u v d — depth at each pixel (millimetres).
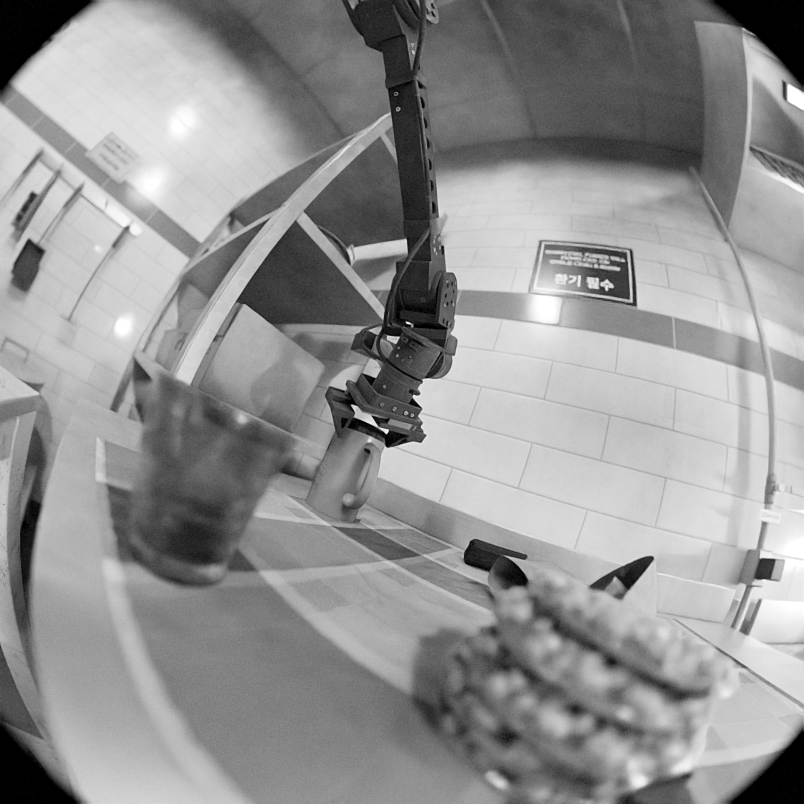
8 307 317
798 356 249
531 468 548
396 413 387
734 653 93
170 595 83
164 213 798
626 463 458
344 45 693
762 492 264
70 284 553
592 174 761
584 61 461
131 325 845
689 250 498
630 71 379
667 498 391
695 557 315
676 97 345
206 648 68
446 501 603
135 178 609
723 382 384
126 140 471
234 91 720
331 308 806
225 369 499
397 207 806
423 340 345
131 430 255
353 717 65
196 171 825
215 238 1049
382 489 640
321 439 831
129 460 180
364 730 59
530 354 640
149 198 709
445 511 558
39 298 443
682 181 552
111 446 177
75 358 652
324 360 962
